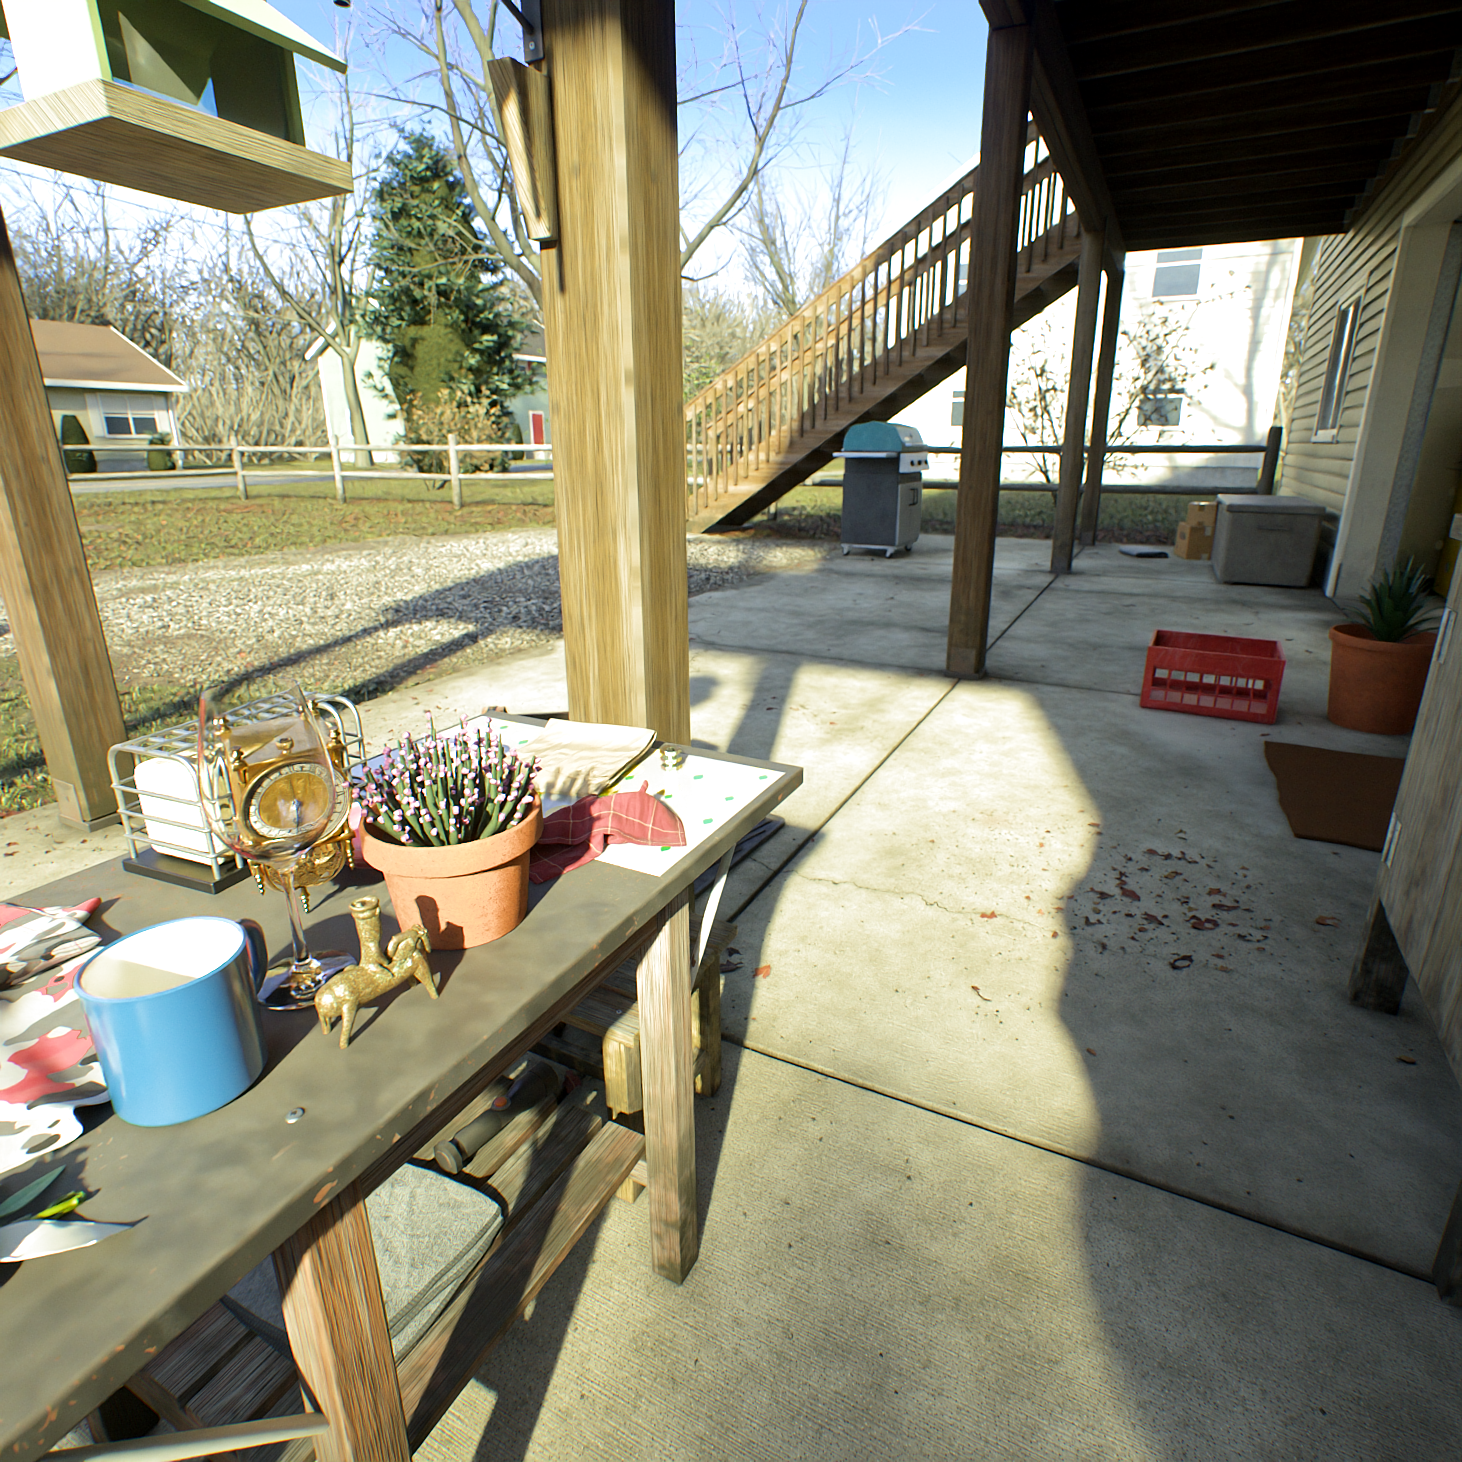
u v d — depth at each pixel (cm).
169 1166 45.1
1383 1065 131.0
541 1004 60.5
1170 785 239.8
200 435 4097.2
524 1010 58.8
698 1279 97.9
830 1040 138.1
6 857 198.4
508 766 67.9
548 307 108.9
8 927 66.3
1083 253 559.8
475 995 59.5
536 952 64.6
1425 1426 82.9
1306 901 178.4
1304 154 504.9
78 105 69.0
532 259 1924.5
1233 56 385.5
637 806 83.6
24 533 190.9
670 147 107.3
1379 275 520.8
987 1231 103.8
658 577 118.6
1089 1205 107.2
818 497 1408.6
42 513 193.5
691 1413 84.2
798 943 165.3
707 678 349.7
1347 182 559.6
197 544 840.2
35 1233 40.3
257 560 707.7
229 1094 48.9
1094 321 567.8
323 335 3142.7
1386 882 135.1
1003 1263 99.6
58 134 71.8
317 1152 46.0
